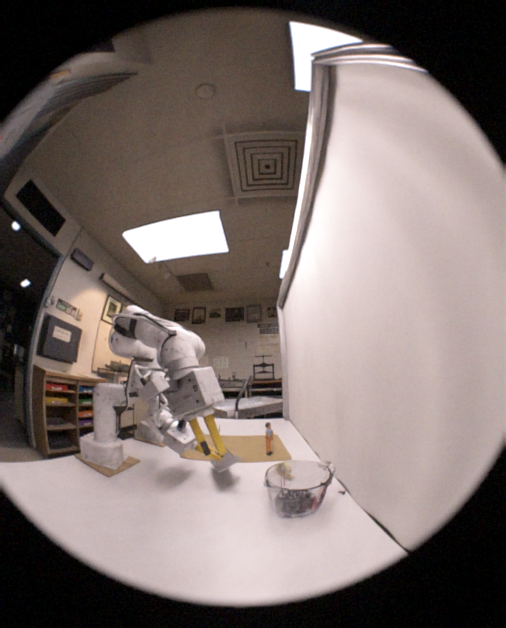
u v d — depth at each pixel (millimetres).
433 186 95
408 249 178
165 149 968
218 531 154
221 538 133
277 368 3009
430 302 145
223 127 852
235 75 460
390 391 218
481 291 61
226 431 909
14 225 917
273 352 3126
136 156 966
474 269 68
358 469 232
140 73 304
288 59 298
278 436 781
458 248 88
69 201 1139
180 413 308
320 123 287
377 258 267
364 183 245
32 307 3398
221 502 263
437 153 60
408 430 147
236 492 312
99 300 1933
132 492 229
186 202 1504
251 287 3138
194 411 305
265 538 131
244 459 529
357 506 159
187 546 98
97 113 474
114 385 466
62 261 1302
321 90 190
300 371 894
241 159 1107
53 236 1121
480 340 60
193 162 1120
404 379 189
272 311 3441
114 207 1407
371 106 114
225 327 3431
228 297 3523
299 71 360
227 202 1534
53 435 776
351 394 361
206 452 279
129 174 1109
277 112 725
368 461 211
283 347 1378
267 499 273
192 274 2703
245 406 1927
